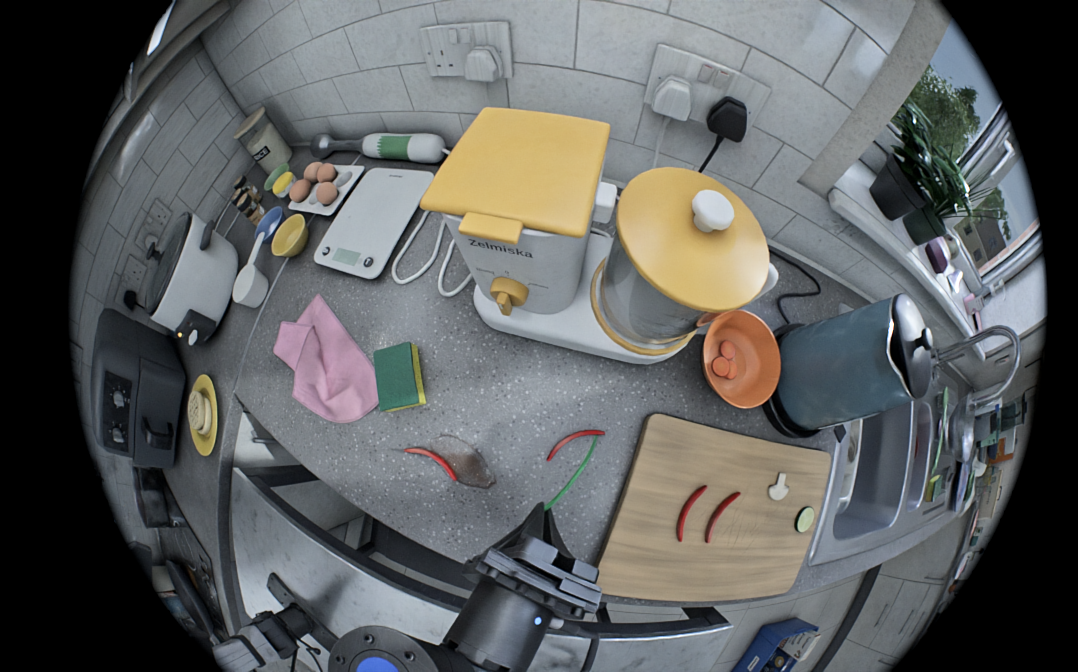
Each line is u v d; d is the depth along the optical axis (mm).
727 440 303
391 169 452
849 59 122
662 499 279
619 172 439
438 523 276
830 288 410
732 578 231
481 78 301
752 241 198
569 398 339
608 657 215
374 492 282
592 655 107
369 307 373
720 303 180
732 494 276
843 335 222
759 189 355
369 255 384
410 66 322
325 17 208
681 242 190
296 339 346
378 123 452
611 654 218
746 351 354
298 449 289
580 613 111
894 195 236
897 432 334
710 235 193
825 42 126
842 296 405
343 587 231
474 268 251
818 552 235
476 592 123
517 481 302
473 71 292
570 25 237
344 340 352
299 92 364
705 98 264
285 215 442
